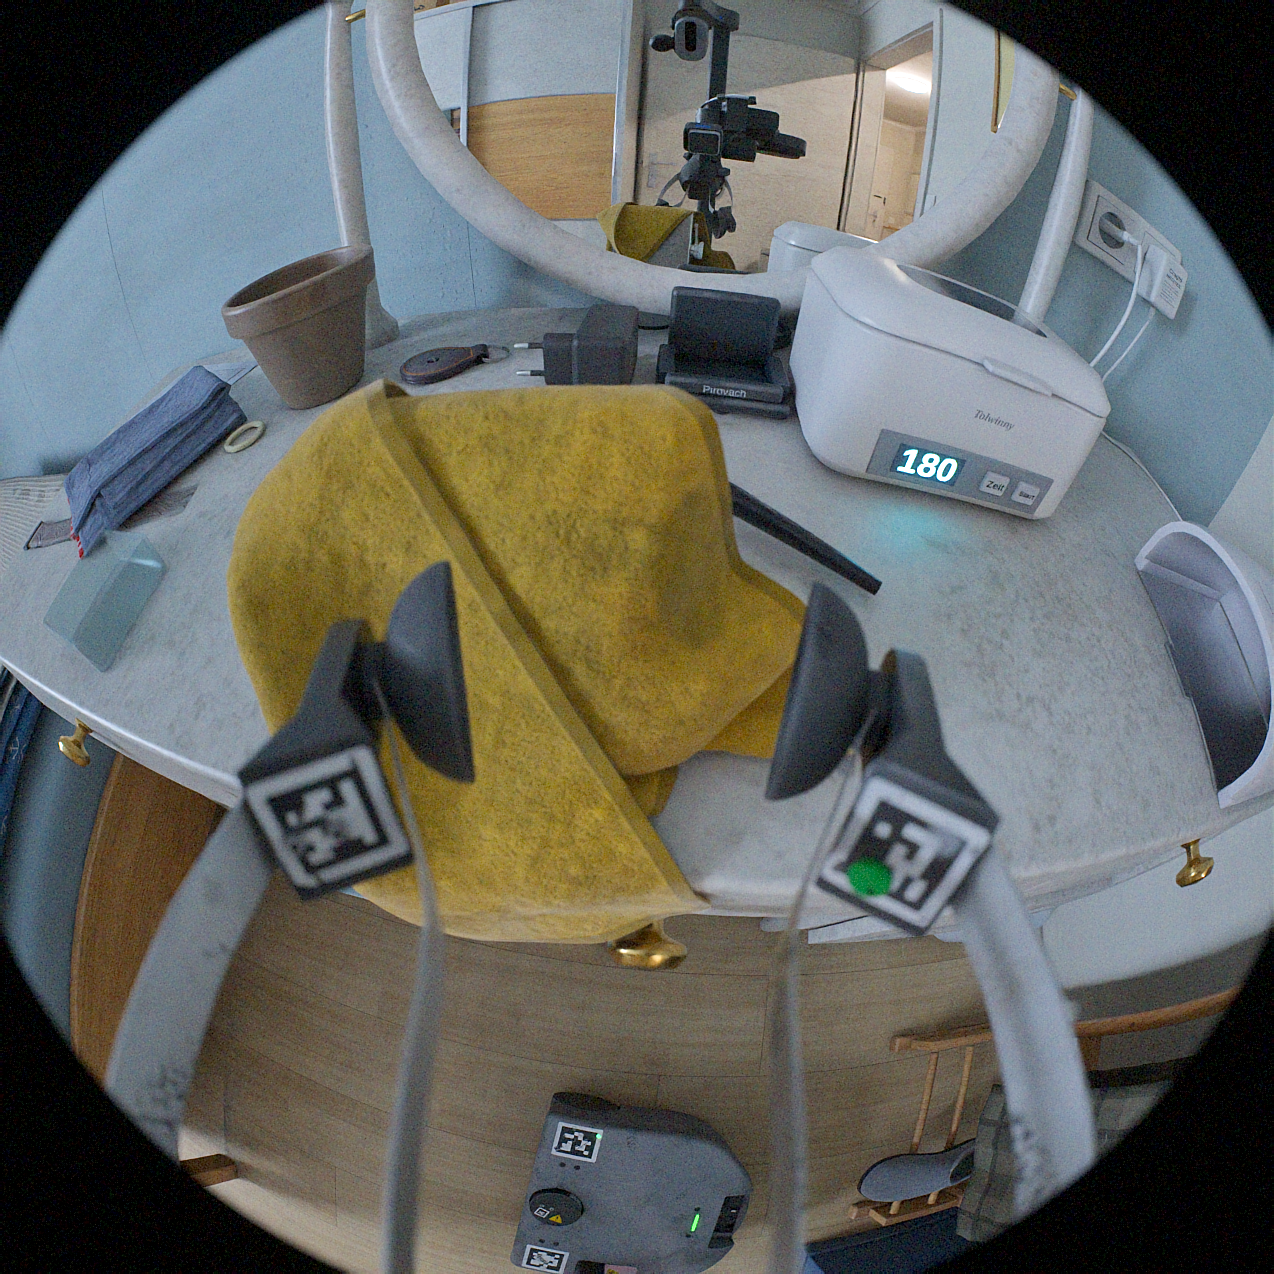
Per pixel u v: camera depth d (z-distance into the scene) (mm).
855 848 63
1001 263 290
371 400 107
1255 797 135
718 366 302
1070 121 112
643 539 120
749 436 275
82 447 506
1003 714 178
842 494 250
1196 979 251
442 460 109
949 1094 548
